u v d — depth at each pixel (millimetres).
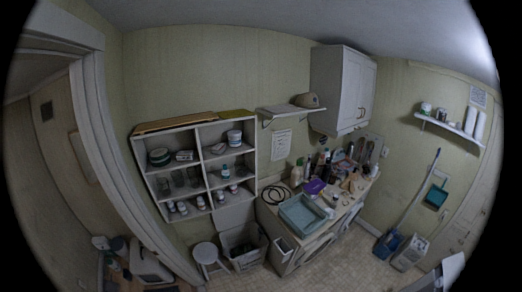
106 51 366
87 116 315
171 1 376
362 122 1264
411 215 877
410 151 971
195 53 737
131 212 495
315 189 1064
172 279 886
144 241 564
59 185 582
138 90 652
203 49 749
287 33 944
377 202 1343
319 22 648
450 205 417
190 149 892
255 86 974
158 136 777
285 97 1116
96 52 281
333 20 580
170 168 697
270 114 875
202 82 811
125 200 471
